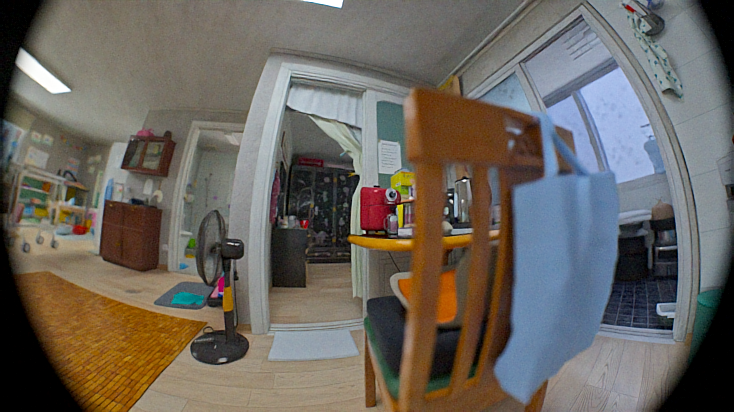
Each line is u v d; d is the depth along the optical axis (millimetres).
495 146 223
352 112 1693
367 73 1707
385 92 1729
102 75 874
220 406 281
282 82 1360
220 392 344
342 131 1616
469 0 979
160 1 627
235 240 840
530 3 852
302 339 880
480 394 190
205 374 401
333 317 1239
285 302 1431
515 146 250
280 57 1431
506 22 1066
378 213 1097
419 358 183
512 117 238
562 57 1227
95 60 666
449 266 598
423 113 211
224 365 503
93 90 956
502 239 226
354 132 1689
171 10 741
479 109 226
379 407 418
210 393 318
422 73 1816
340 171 3892
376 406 424
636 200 833
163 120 1813
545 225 177
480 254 213
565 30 722
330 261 3385
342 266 3171
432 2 1048
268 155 1195
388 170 1536
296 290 1786
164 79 1382
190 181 2970
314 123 2801
